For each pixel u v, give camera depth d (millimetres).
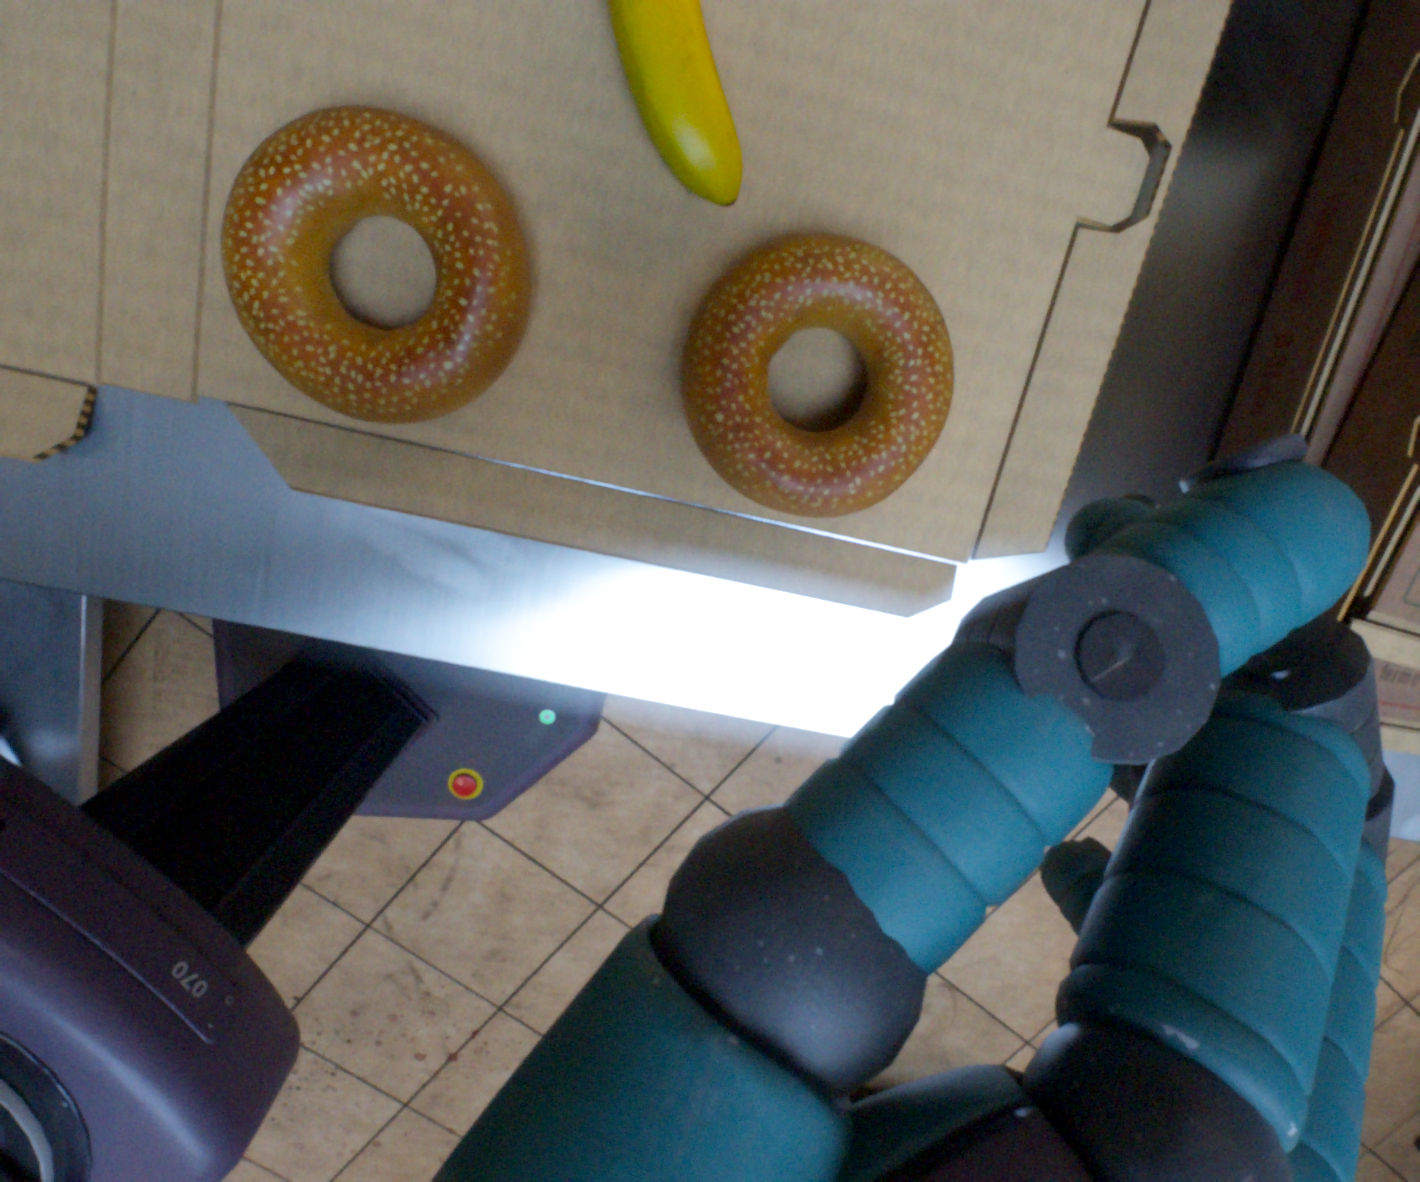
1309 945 55
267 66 253
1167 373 306
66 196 258
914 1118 51
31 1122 284
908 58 267
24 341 269
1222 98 281
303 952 1365
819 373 293
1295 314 285
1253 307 302
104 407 279
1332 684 66
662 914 60
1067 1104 50
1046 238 286
